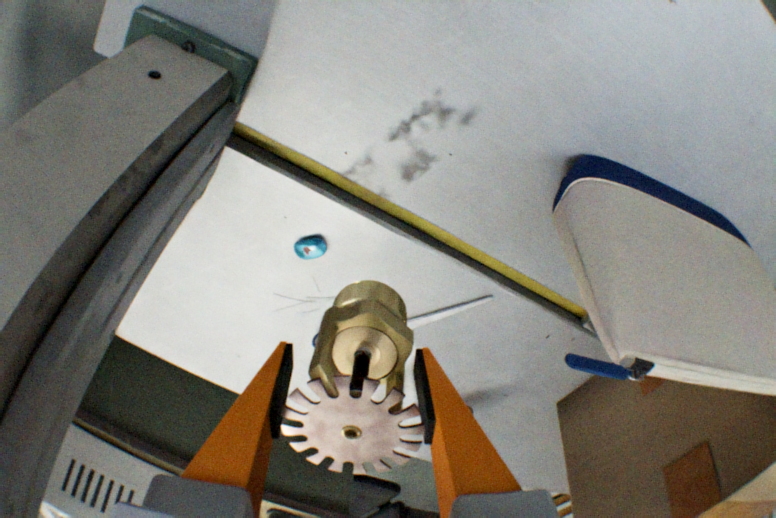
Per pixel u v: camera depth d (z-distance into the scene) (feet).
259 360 1.537
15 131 0.476
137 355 2.719
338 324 0.440
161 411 2.564
